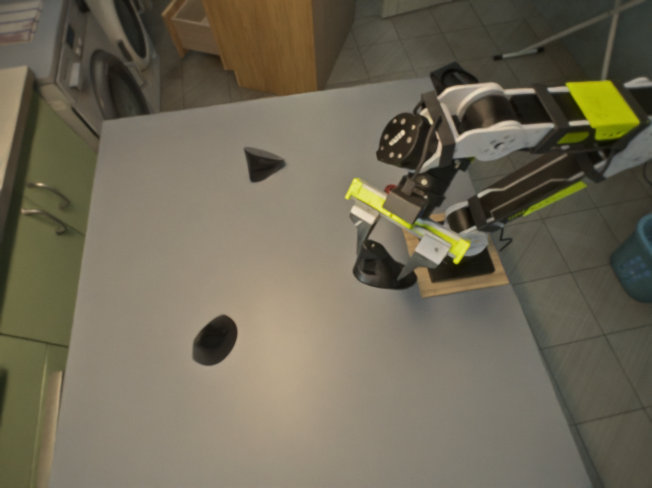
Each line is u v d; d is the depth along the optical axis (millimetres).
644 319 1551
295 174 906
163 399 692
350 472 631
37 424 874
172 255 822
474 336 722
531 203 542
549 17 2366
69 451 660
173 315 762
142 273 805
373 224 509
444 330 729
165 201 885
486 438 646
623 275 1632
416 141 384
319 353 718
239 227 847
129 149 959
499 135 377
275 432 661
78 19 1343
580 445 1360
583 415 1403
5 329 835
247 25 1820
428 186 446
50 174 1102
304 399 683
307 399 683
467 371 695
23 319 892
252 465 640
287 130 969
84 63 1331
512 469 624
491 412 663
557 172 531
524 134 382
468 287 754
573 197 1819
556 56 2253
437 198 450
